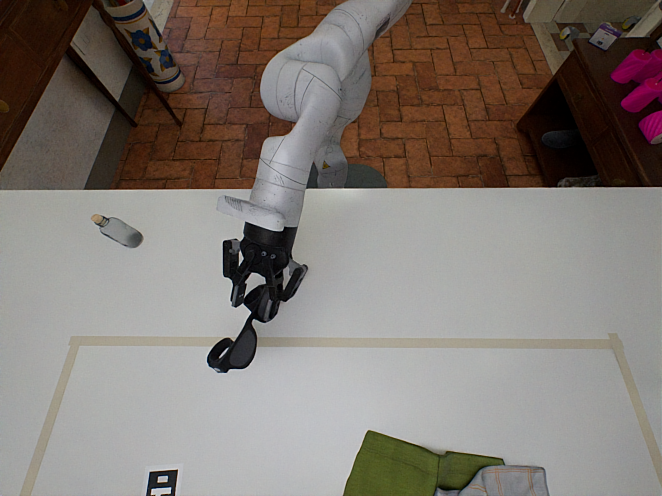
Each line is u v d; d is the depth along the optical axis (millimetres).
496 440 439
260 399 463
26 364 485
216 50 1913
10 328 509
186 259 557
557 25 1991
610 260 550
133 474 425
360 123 1654
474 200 604
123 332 505
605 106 1072
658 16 1179
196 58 1883
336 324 507
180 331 505
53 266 553
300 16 2052
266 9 2086
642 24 1241
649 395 461
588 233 573
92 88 1392
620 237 569
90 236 578
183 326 508
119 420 452
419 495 401
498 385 468
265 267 389
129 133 1637
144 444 440
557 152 1447
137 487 419
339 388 468
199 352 491
